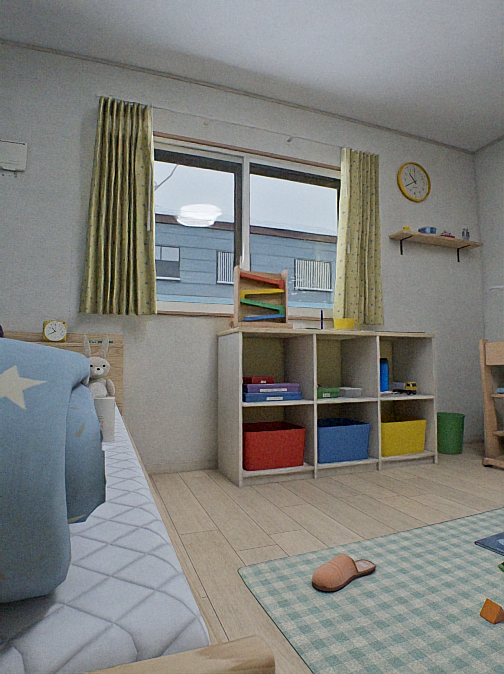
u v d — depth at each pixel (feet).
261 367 8.103
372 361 7.728
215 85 8.229
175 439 7.479
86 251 6.936
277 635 2.851
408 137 10.026
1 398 0.869
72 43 7.034
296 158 8.781
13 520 0.780
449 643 2.688
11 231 6.745
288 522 5.022
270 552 4.197
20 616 0.926
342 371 8.687
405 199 9.831
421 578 3.584
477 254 10.585
